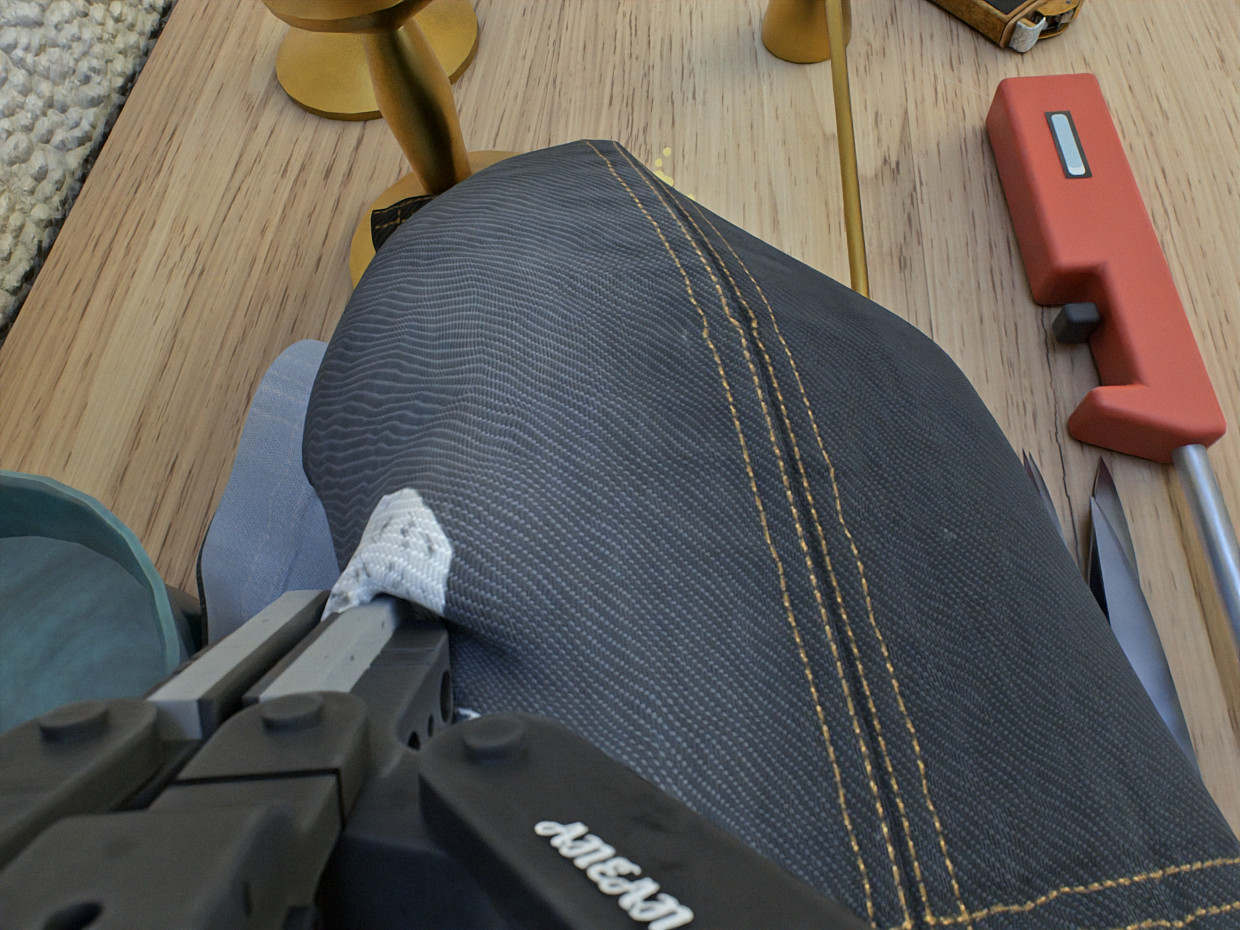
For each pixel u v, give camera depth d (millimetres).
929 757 120
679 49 324
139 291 293
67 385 276
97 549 149
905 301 260
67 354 283
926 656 128
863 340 163
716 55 321
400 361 140
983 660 132
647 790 55
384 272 160
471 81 327
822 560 127
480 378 127
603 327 139
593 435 123
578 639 105
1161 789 130
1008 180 269
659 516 118
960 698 127
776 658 116
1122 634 200
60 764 62
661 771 101
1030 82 271
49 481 141
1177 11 309
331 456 140
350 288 284
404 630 103
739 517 124
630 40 330
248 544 181
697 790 102
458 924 58
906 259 267
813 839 106
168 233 305
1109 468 228
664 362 136
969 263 264
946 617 133
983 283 260
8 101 301
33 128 312
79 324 288
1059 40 307
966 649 131
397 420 131
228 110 334
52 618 145
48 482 141
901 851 111
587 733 101
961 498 147
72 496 139
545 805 54
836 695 118
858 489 138
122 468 259
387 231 257
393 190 295
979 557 142
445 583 100
